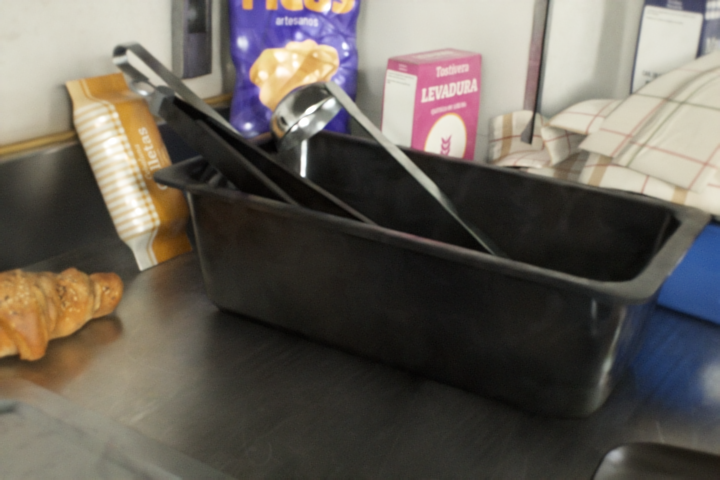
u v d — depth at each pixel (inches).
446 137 31.34
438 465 20.60
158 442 20.33
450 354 22.89
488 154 33.80
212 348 24.86
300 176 26.23
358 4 33.67
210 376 23.53
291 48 32.92
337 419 22.06
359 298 23.61
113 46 30.87
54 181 29.01
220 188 24.31
